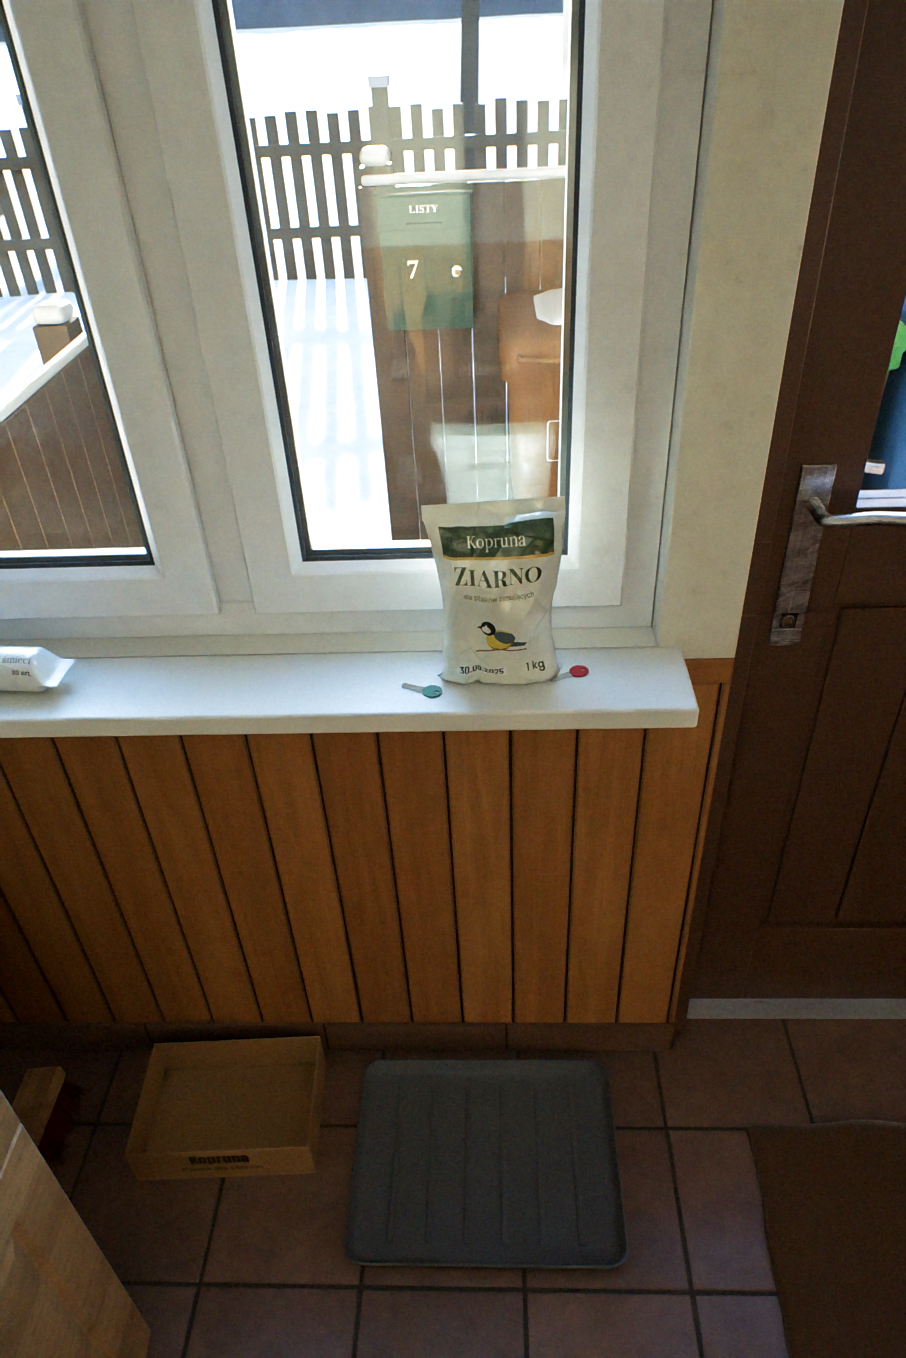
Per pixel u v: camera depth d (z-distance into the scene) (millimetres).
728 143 843
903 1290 1372
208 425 1066
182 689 1146
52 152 888
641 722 1083
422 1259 1436
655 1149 1560
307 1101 1652
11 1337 947
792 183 861
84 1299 1109
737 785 1440
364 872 1447
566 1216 1477
